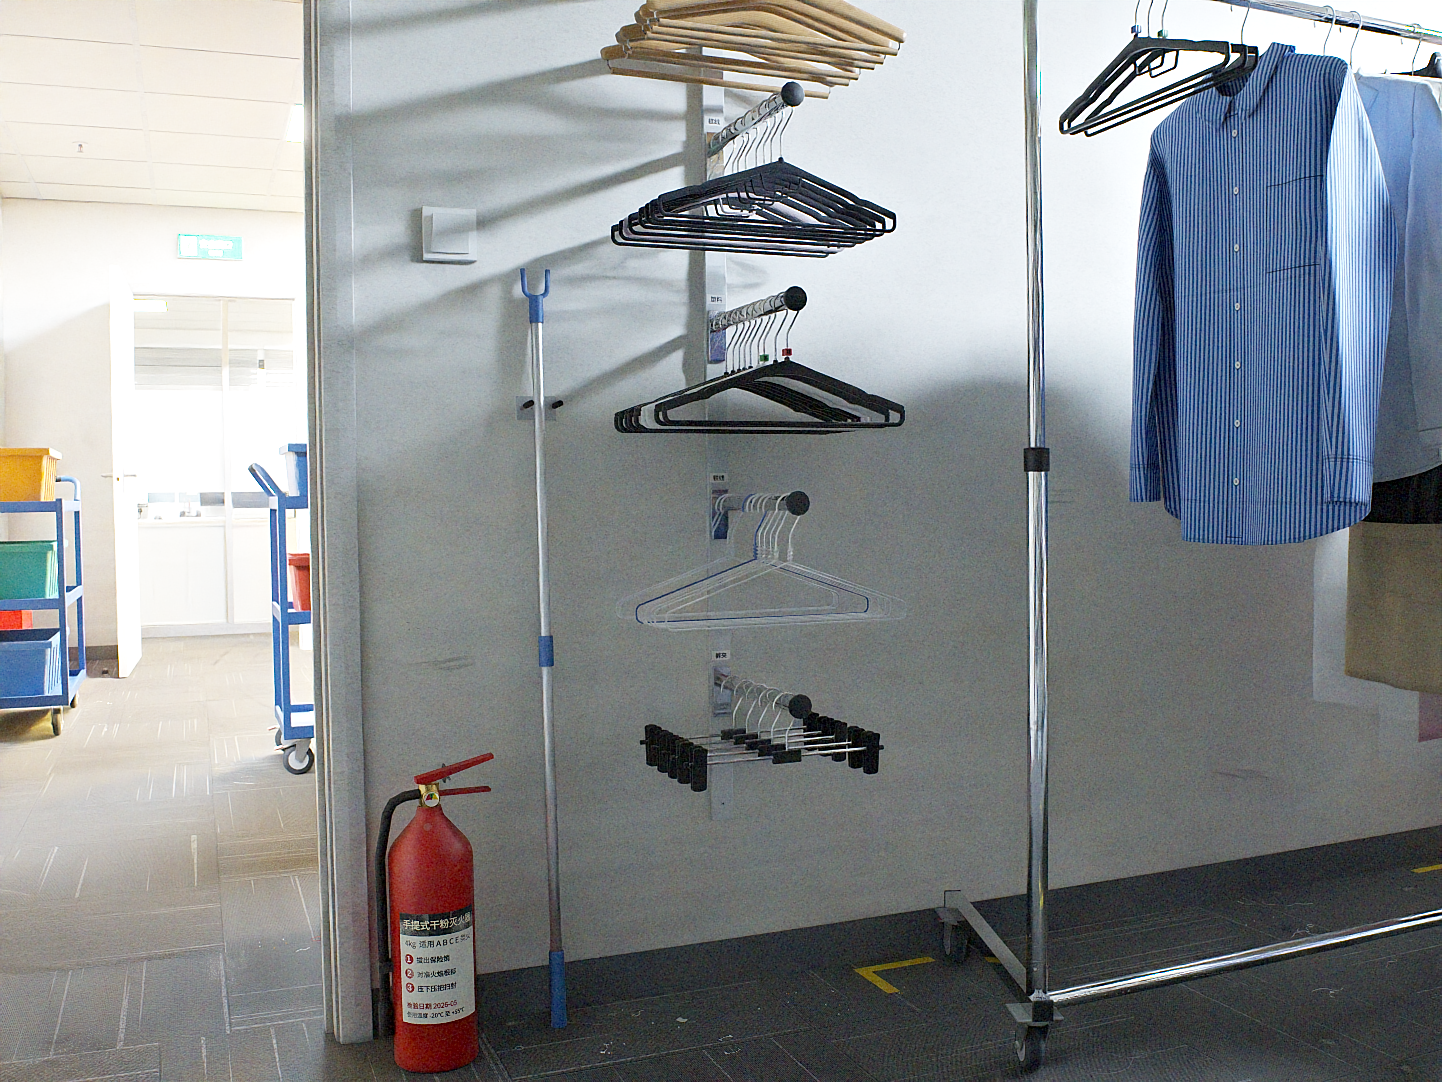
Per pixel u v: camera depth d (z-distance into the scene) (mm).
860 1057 2024
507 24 2160
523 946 2211
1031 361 1895
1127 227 2639
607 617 2252
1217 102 2071
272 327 12715
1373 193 1864
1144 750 2687
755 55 2261
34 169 6515
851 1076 1957
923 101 2456
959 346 2498
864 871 2450
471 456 2158
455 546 2152
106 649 7353
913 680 2479
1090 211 2604
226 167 6588
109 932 2637
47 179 6727
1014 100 2531
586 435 2230
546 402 2199
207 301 10979
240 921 2713
